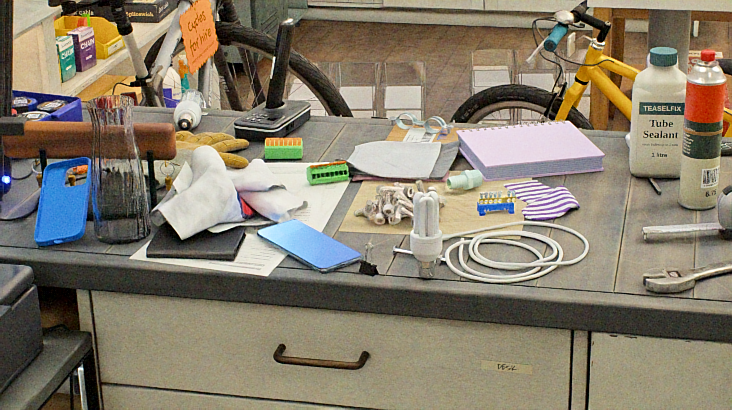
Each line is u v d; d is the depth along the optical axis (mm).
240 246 2006
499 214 2101
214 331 1999
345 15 6612
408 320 1924
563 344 1885
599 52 3772
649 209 2111
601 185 2206
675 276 1857
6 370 1876
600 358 1869
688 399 1863
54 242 2023
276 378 2005
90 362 2059
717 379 1843
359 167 2241
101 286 1983
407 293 1880
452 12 6493
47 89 3750
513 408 1938
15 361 1900
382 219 2065
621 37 5107
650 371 1860
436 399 1960
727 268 1891
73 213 2054
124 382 2066
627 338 1850
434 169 2257
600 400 1892
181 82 4977
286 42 2443
